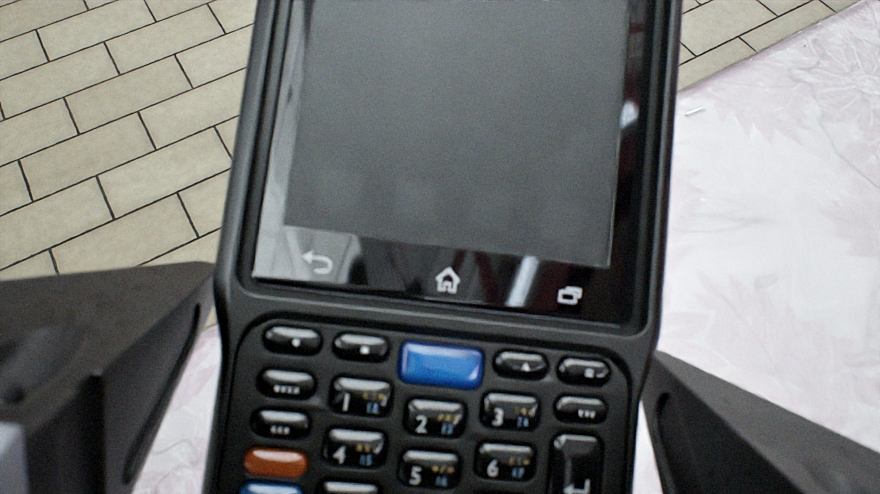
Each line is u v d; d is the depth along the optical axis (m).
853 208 0.372
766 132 0.400
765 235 0.364
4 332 0.072
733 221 0.368
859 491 0.082
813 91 0.416
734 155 0.392
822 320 0.338
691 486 0.102
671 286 0.348
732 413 0.099
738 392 0.110
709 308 0.342
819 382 0.322
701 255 0.358
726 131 0.401
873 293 0.345
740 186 0.380
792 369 0.325
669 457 0.110
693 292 0.347
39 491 0.059
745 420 0.097
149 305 0.090
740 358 0.328
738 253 0.358
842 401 0.317
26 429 0.055
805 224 0.367
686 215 0.371
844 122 0.404
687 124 0.404
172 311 0.091
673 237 0.364
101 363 0.070
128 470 0.088
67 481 0.067
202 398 0.321
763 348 0.331
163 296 0.095
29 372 0.070
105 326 0.080
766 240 0.362
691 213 0.371
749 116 0.407
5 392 0.061
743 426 0.095
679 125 0.403
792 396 0.318
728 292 0.346
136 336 0.079
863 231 0.364
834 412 0.314
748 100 0.413
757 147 0.394
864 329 0.335
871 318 0.338
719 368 0.325
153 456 0.307
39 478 0.058
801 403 0.317
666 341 0.333
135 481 0.090
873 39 0.439
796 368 0.325
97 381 0.070
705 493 0.096
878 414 0.314
